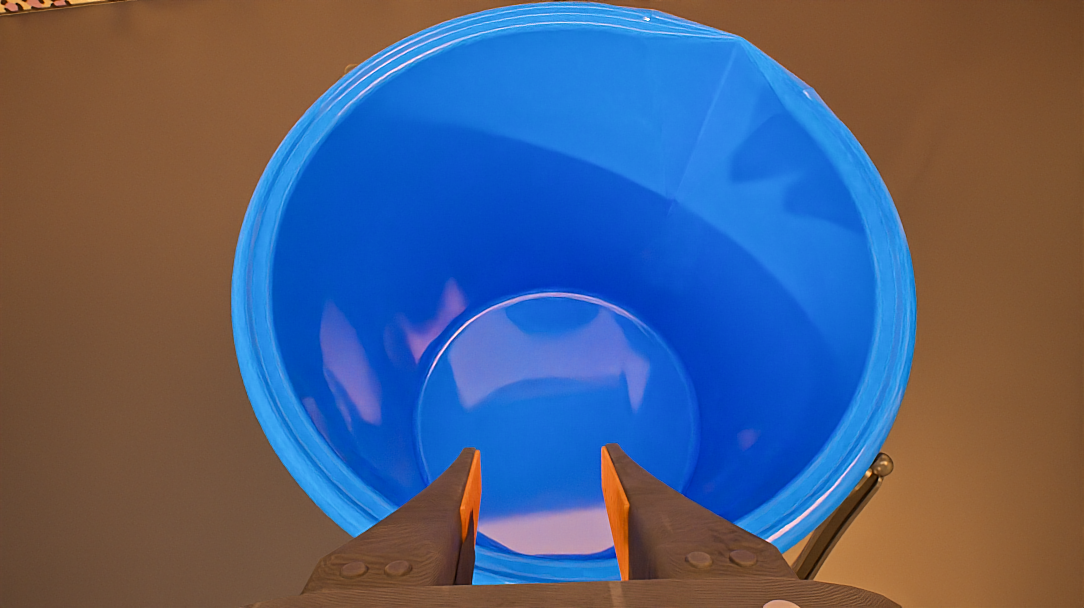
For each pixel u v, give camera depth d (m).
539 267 0.518
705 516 0.135
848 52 0.669
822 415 0.266
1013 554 0.462
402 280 0.423
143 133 0.635
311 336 0.303
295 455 0.230
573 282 0.537
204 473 0.494
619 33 0.325
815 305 0.316
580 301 0.543
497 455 0.490
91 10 0.710
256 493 0.487
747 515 0.225
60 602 0.456
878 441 0.231
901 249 0.263
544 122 0.381
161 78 0.665
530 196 0.439
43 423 0.511
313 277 0.313
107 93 0.658
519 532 0.466
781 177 0.325
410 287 0.437
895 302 0.256
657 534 0.127
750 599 0.096
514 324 0.535
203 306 0.554
